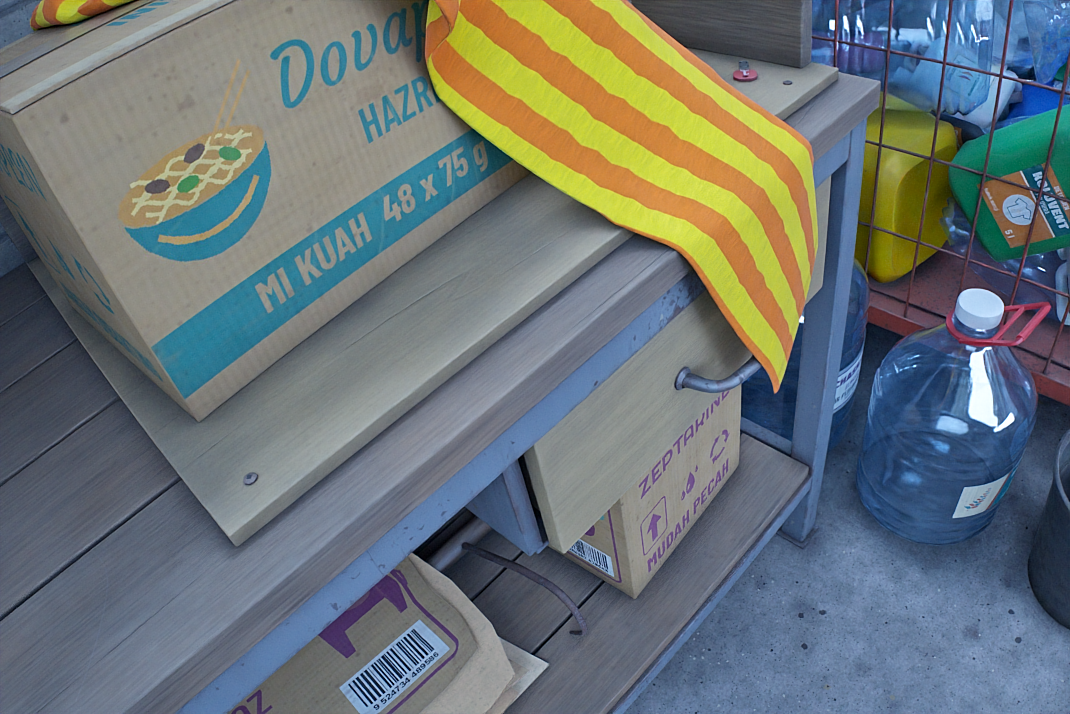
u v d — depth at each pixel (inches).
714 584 36.26
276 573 14.63
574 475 21.93
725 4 27.24
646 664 33.99
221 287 16.94
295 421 17.17
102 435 18.95
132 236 14.81
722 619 42.80
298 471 15.97
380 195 19.58
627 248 20.64
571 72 20.51
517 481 21.49
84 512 16.91
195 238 15.98
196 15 14.07
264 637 15.20
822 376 35.47
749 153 21.82
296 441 16.67
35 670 13.69
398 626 34.57
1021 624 38.20
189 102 14.68
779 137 22.64
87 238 14.06
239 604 14.21
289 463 16.19
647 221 20.39
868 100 25.81
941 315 46.74
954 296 47.75
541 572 38.54
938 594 40.86
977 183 38.39
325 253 18.91
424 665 32.84
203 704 14.62
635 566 34.69
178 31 13.89
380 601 35.78
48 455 18.78
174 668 13.34
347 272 19.69
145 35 13.48
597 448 22.26
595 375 20.29
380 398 17.22
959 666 37.44
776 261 23.41
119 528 16.29
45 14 17.55
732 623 42.49
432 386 17.64
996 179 37.23
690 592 36.07
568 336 18.35
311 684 32.95
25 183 15.21
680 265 20.60
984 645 37.92
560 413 19.81
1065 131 33.04
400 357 18.18
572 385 19.69
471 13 19.19
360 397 17.37
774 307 24.05
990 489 38.09
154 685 13.12
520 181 23.60
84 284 17.67
